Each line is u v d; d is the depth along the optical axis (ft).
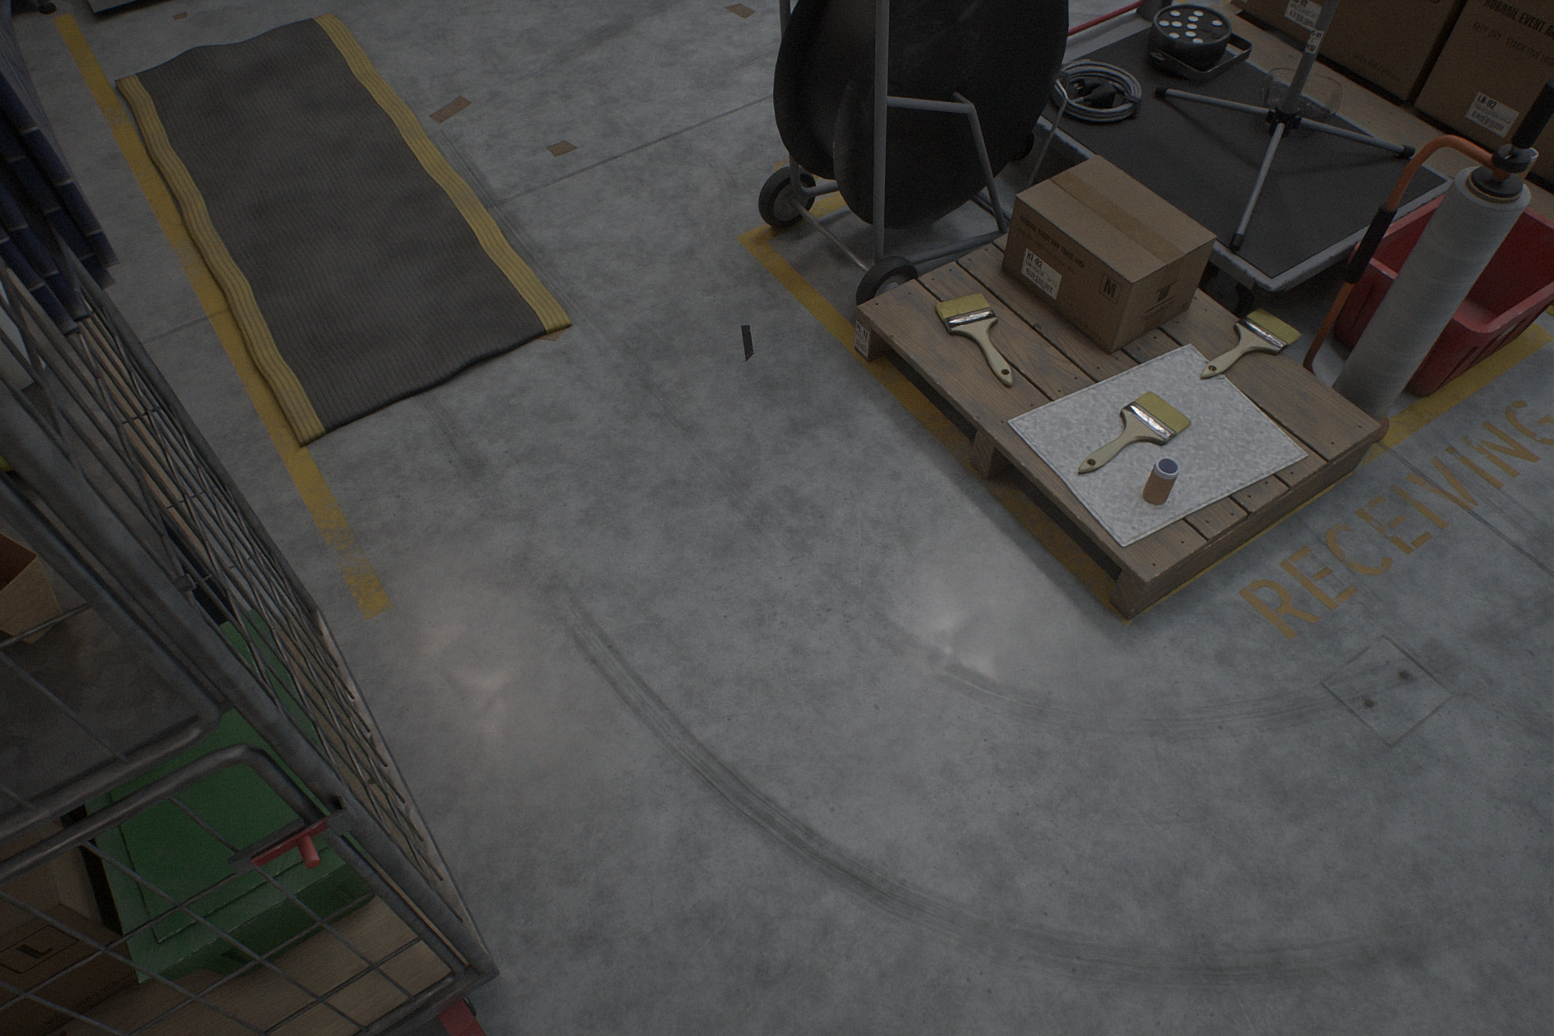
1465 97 7.991
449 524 6.557
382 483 6.748
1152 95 8.068
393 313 7.608
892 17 6.140
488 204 8.369
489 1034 4.871
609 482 6.739
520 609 6.196
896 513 6.581
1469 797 5.492
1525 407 7.051
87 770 2.495
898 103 6.371
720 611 6.178
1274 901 5.193
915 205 7.407
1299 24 8.821
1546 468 6.750
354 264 7.894
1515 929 5.108
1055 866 5.300
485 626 6.131
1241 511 6.074
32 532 1.875
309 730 4.371
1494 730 5.709
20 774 2.487
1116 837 5.384
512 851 5.365
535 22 9.927
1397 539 6.437
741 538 6.479
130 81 9.313
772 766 5.619
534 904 5.211
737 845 5.374
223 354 7.427
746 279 7.838
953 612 6.162
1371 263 6.811
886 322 6.992
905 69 6.476
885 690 5.874
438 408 7.117
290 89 9.247
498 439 6.954
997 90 7.081
